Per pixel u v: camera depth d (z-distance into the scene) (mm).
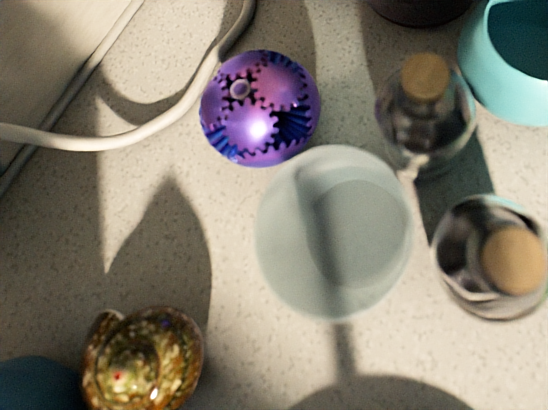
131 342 164
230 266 208
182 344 172
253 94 195
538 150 213
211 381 189
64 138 215
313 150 227
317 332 192
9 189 239
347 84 241
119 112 251
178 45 266
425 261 199
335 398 181
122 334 167
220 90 187
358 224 209
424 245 201
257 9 270
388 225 207
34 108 243
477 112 225
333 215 212
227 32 266
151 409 163
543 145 214
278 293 200
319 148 227
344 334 190
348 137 228
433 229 204
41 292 213
